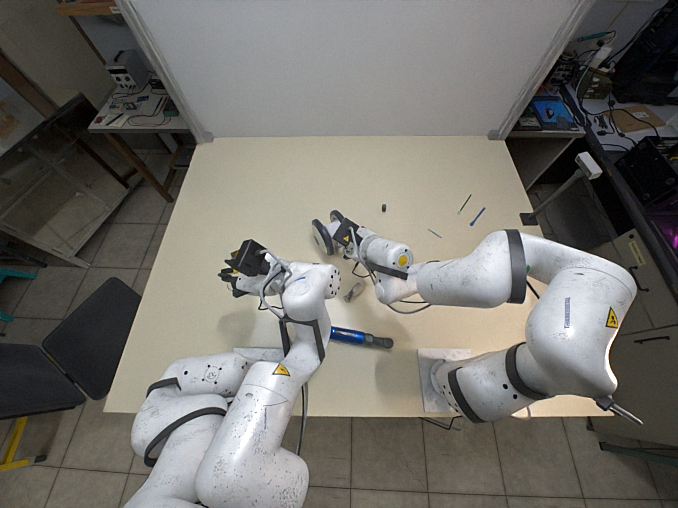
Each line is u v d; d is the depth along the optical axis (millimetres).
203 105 1181
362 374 825
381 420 1449
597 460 1346
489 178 1184
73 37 2223
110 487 1327
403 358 844
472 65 1023
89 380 1135
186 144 2238
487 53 984
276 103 1172
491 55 990
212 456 292
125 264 1914
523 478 1320
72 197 1672
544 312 322
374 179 1191
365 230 753
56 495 1313
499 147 1274
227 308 929
